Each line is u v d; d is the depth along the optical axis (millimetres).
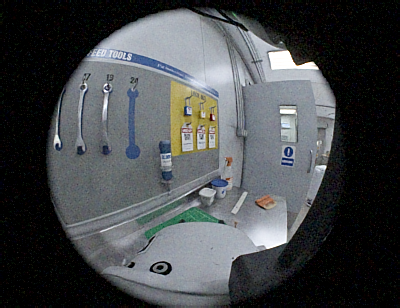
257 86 1015
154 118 357
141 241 275
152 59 279
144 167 352
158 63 305
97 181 221
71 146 147
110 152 252
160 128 384
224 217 427
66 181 135
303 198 787
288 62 888
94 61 122
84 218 169
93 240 171
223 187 570
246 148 1335
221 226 52
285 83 737
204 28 464
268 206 439
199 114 527
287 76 1385
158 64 307
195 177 584
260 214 404
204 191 562
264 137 1124
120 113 257
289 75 1314
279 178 1038
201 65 524
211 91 611
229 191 673
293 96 722
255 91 1058
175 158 461
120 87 231
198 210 488
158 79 330
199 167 601
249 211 443
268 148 1108
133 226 309
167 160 355
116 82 214
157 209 398
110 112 230
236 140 1074
